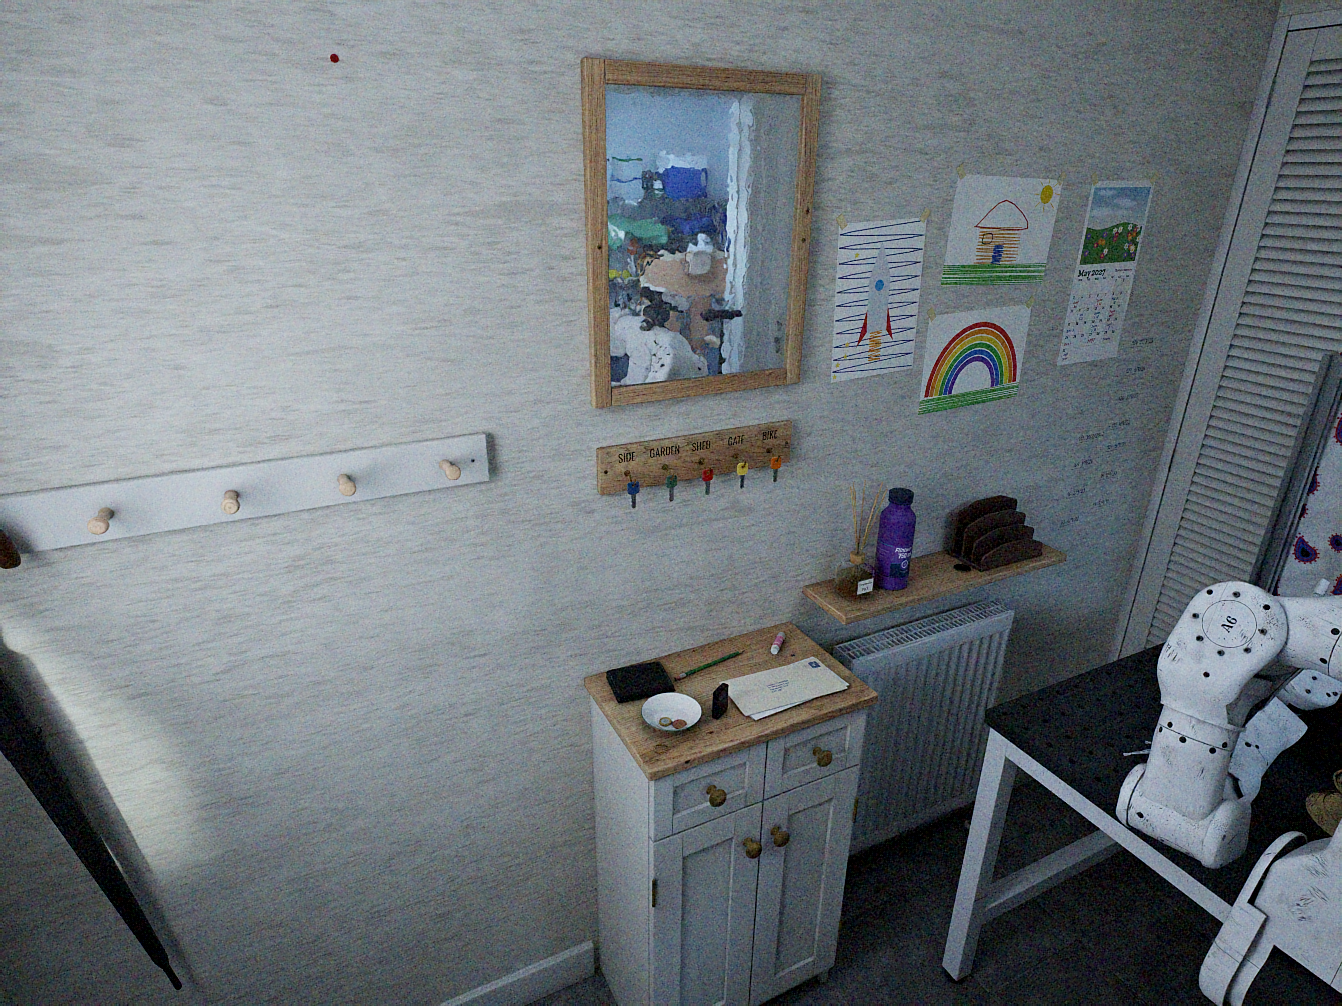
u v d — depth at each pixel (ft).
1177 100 5.718
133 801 4.098
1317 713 4.646
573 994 5.987
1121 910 6.721
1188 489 7.044
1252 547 6.672
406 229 3.730
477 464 4.235
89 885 4.149
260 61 3.262
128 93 3.111
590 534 4.775
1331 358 5.561
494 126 3.745
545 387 4.317
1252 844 4.219
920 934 6.490
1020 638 7.226
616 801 5.073
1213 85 5.831
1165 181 5.960
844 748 5.132
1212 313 6.621
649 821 4.591
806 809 5.177
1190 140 5.926
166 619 3.859
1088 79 5.276
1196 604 3.304
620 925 5.474
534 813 5.348
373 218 3.652
